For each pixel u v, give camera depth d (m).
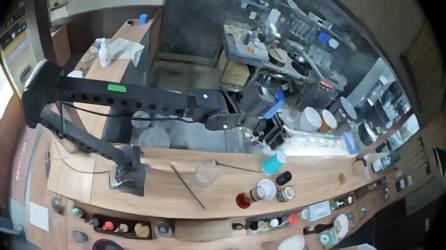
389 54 0.245
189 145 1.071
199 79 2.584
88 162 0.601
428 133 0.701
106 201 0.548
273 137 0.446
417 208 0.842
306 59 2.555
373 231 1.832
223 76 2.219
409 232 0.808
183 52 2.638
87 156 0.612
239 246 0.787
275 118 0.448
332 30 2.076
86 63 1.175
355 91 2.498
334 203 1.074
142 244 0.668
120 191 0.592
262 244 0.816
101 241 0.550
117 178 0.512
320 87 2.390
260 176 0.798
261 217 0.906
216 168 0.765
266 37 2.240
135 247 0.645
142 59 1.502
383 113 2.880
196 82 2.532
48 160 0.662
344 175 0.956
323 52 2.471
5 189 0.628
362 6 0.167
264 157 0.861
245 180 0.768
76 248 0.492
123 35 1.141
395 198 1.183
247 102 0.367
